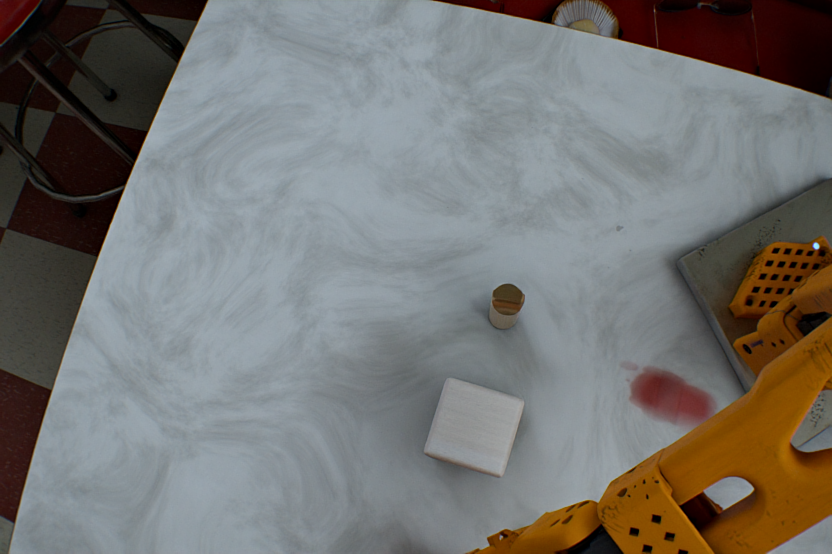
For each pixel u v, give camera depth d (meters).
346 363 0.433
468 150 0.466
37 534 0.413
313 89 0.488
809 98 0.462
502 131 0.469
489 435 0.366
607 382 0.418
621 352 0.423
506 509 0.402
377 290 0.444
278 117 0.483
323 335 0.438
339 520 0.407
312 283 0.448
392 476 0.412
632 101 0.469
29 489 0.422
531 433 0.413
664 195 0.449
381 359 0.432
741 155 0.453
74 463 0.425
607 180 0.454
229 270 0.455
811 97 0.462
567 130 0.466
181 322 0.447
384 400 0.425
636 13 0.824
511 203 0.454
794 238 0.421
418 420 0.420
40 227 1.313
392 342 0.434
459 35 0.492
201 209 0.468
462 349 0.430
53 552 0.409
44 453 0.428
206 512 0.412
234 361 0.438
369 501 0.409
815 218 0.424
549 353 0.426
